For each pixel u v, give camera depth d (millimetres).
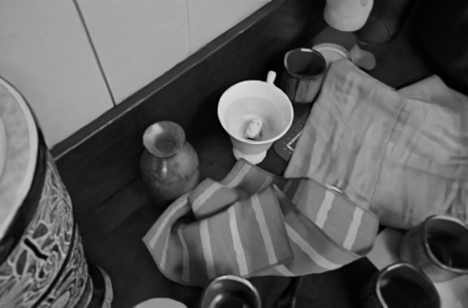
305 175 502
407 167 519
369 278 406
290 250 401
